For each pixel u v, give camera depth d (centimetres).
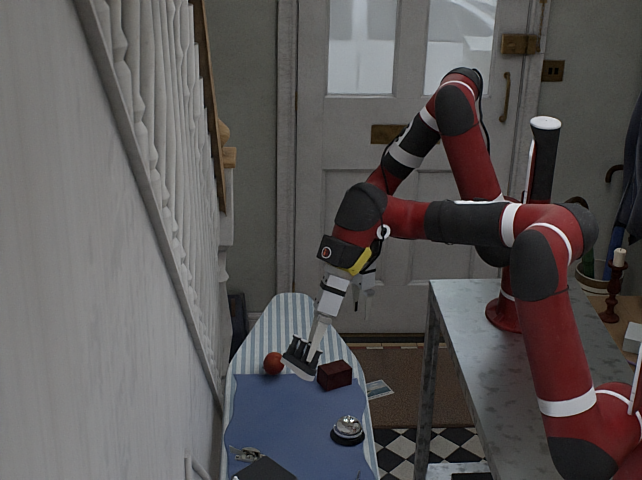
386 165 288.5
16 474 56.2
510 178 422.5
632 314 381.8
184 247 189.1
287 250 431.4
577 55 400.3
